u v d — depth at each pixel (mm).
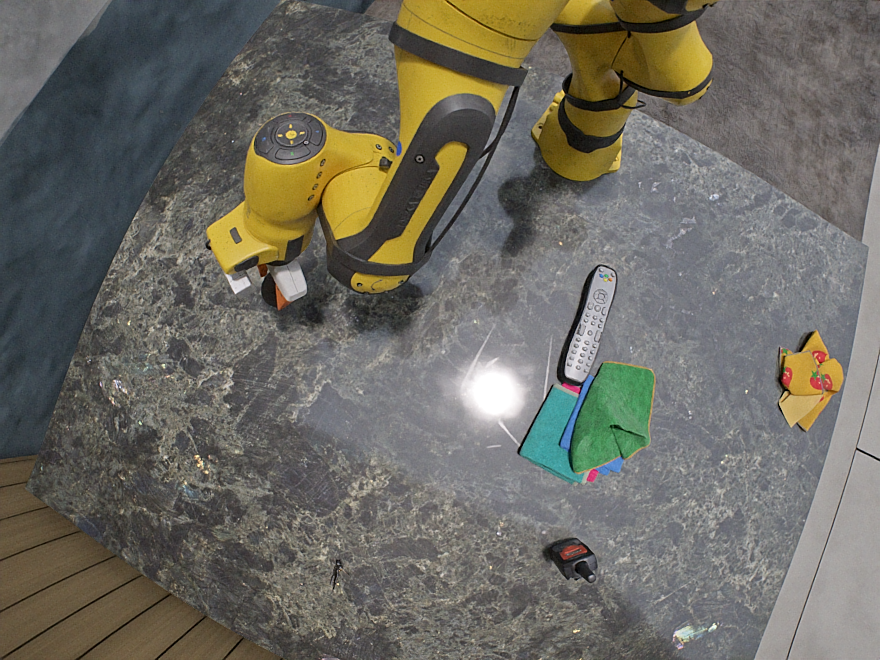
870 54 1822
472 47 306
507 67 326
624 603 750
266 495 783
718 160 894
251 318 835
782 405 801
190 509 776
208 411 807
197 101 1192
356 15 951
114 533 762
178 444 796
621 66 561
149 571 751
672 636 735
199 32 1039
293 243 532
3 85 670
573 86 683
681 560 762
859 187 1697
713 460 793
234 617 741
